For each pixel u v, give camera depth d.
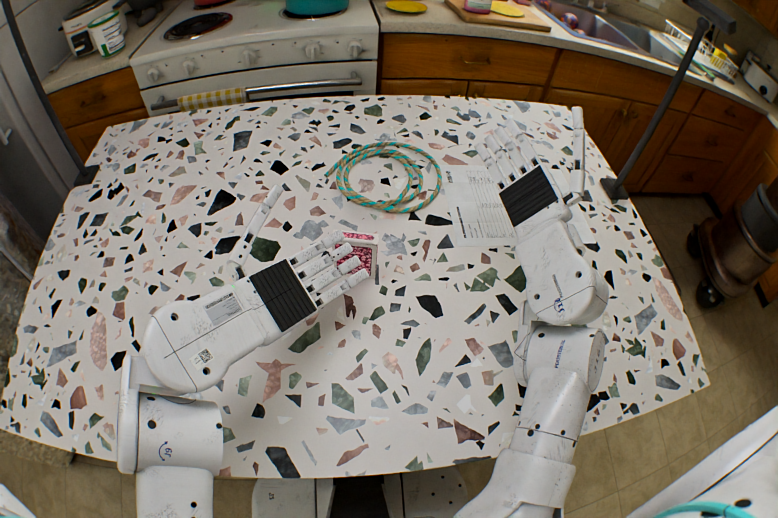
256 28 0.895
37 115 0.885
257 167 0.729
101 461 0.985
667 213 1.817
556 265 0.372
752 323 1.375
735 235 1.188
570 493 1.009
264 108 0.854
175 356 0.272
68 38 0.810
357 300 0.566
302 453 0.434
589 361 0.339
